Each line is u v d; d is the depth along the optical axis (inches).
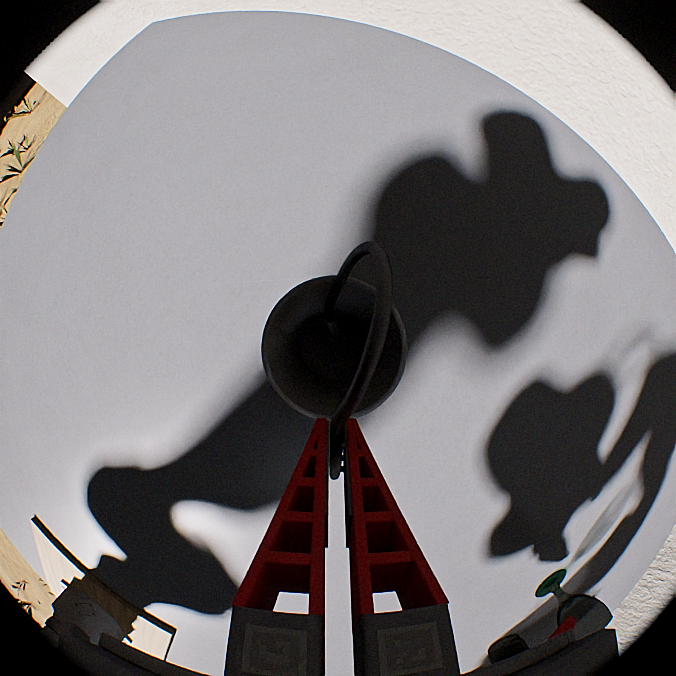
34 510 9.96
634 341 10.26
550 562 10.50
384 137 9.84
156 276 9.84
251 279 9.91
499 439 10.20
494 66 11.39
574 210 10.04
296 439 10.07
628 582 11.08
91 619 7.97
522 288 10.07
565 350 10.17
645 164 9.33
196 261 9.86
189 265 9.86
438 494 10.21
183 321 9.91
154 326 9.89
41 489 9.94
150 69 9.43
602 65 5.43
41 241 9.62
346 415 4.02
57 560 9.55
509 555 10.40
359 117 9.80
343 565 10.24
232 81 9.63
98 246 9.74
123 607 9.68
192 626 10.29
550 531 10.42
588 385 10.24
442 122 9.85
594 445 10.33
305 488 3.44
